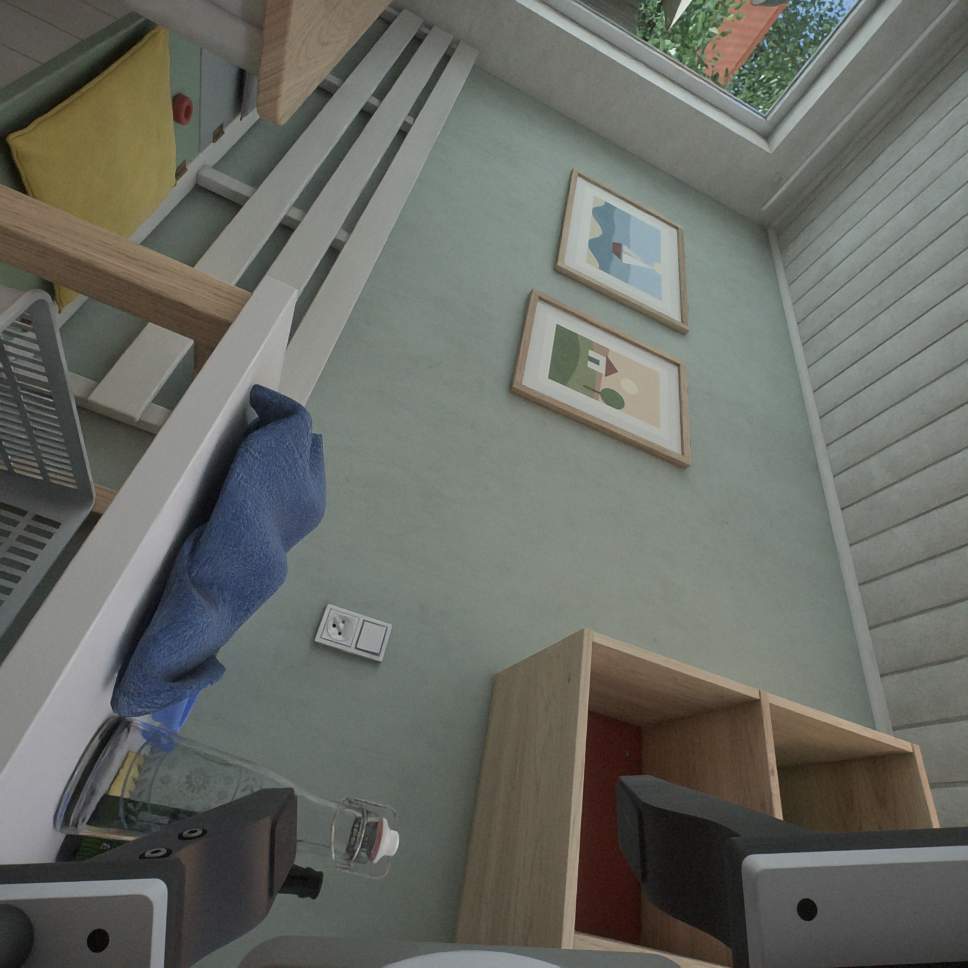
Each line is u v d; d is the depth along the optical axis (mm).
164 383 1071
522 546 1197
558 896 628
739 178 2435
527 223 1836
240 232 1255
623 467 1436
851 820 968
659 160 2436
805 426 1863
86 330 1064
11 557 713
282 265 1254
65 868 87
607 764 1016
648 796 138
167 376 1021
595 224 1977
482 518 1194
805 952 81
